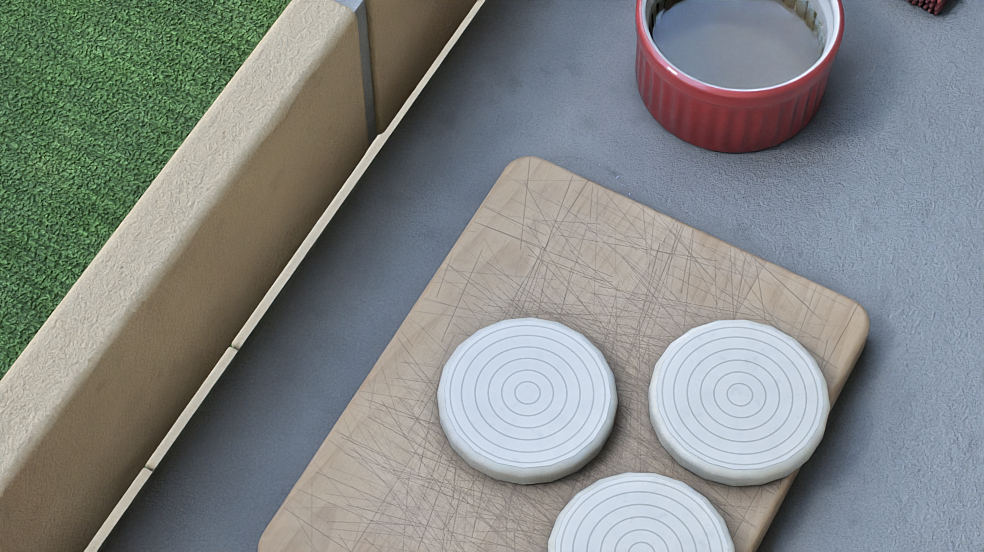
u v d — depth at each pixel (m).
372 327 0.876
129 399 0.795
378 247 0.896
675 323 0.855
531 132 0.927
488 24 0.958
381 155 0.921
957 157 0.919
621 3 0.964
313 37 0.829
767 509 0.812
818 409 0.822
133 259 0.776
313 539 0.806
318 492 0.817
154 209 0.788
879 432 0.849
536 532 0.808
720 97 0.882
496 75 0.943
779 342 0.838
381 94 0.901
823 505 0.833
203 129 0.807
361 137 0.902
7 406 0.745
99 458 0.793
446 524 0.809
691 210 0.905
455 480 0.819
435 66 1.021
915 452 0.844
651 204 0.907
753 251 0.894
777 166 0.917
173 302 0.793
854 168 0.916
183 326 0.812
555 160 0.919
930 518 0.829
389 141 0.926
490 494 0.816
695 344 0.837
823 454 0.844
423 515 0.811
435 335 0.853
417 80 0.935
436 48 0.939
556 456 0.812
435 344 0.851
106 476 0.807
